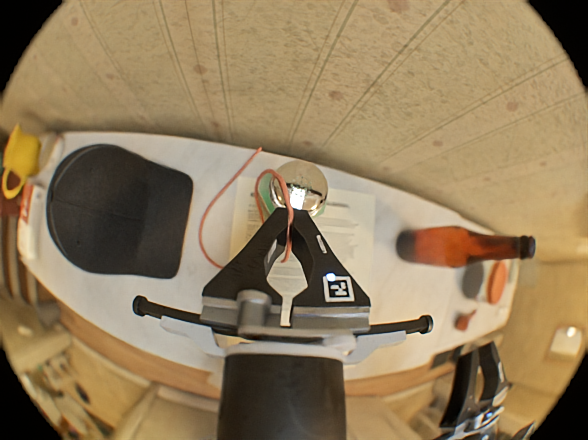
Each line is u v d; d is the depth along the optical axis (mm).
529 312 819
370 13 69
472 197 285
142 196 195
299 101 181
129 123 239
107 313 212
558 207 132
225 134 276
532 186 149
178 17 74
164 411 614
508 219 311
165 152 254
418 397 1202
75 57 57
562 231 183
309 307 96
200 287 252
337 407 53
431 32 64
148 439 331
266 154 283
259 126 243
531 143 91
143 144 247
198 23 85
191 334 82
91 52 67
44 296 618
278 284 272
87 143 219
